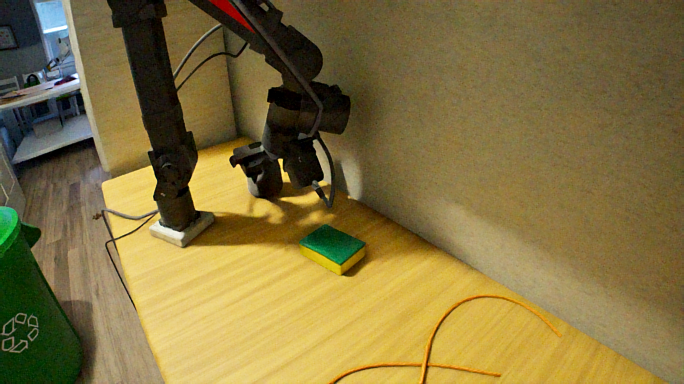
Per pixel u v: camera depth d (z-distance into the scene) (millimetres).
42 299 1072
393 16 443
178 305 435
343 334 395
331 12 535
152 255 526
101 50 685
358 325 406
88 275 1773
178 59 815
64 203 2523
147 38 415
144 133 830
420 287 455
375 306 431
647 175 260
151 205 663
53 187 2799
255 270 496
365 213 615
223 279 480
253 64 807
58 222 2269
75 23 622
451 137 441
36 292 1042
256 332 399
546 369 325
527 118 349
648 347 293
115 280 1748
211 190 707
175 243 546
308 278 479
